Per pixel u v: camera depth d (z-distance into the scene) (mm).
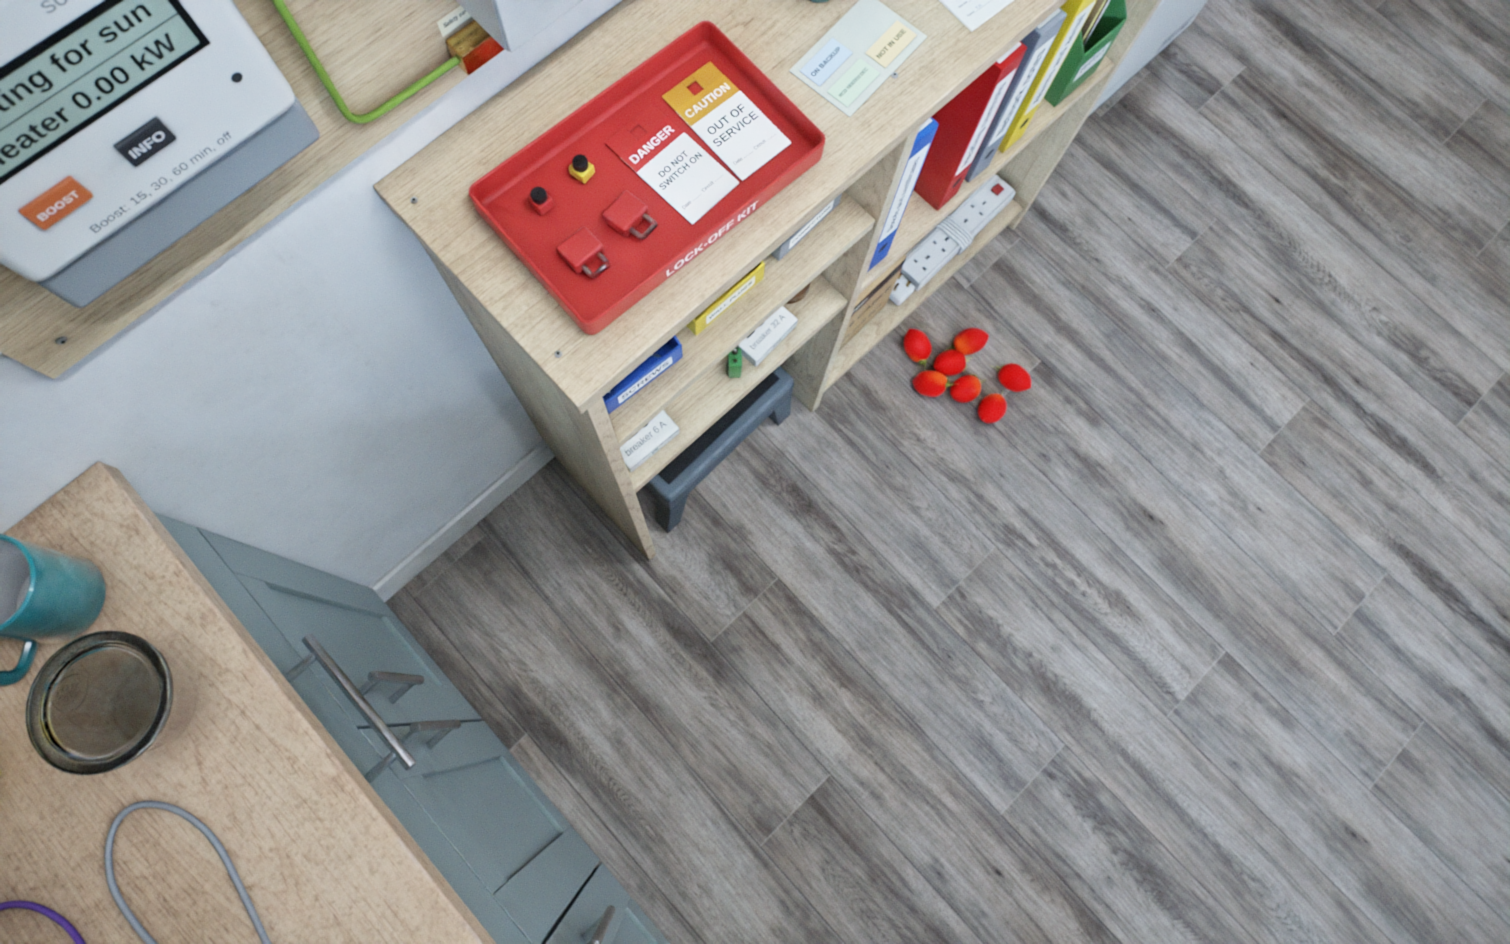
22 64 457
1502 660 1683
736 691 1624
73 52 471
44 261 550
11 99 466
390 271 942
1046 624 1672
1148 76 1985
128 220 573
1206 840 1585
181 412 869
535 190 802
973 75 885
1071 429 1771
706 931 1522
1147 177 1920
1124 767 1612
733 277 818
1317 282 1870
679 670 1630
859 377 1784
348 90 704
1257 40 2019
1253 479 1757
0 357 676
